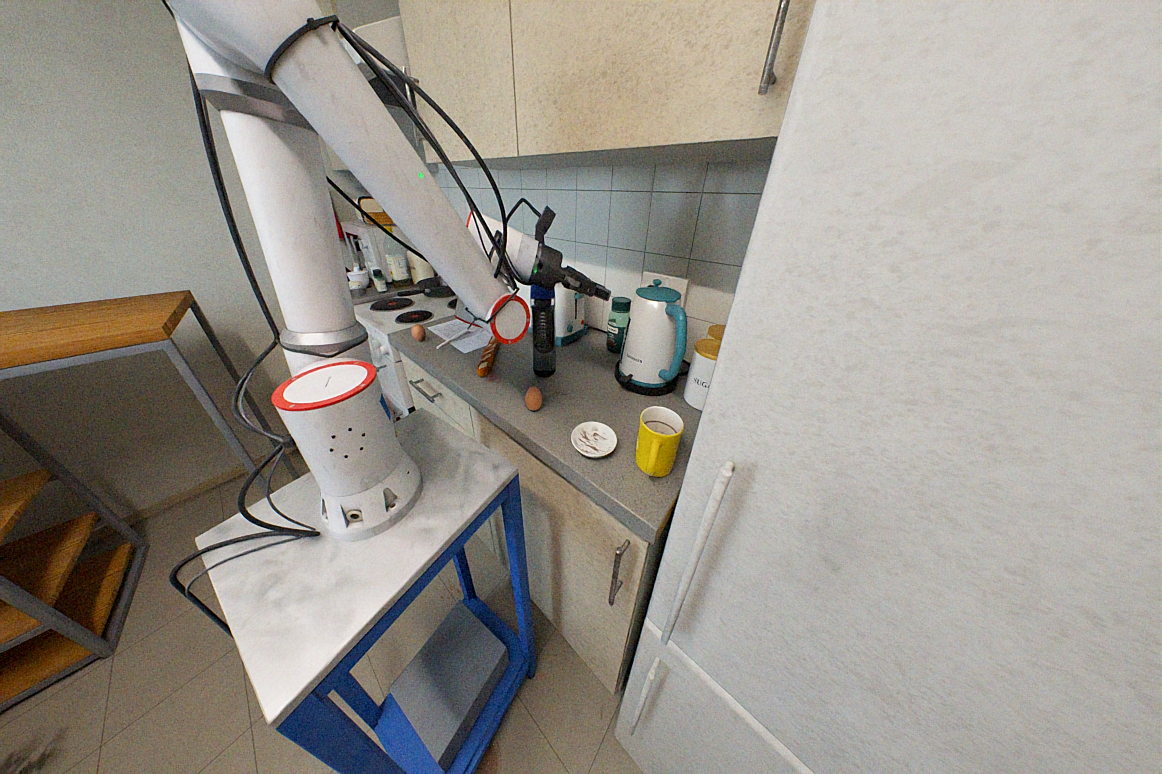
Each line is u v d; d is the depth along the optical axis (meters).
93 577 1.170
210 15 0.245
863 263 0.205
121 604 1.132
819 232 0.214
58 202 1.070
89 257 1.146
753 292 0.254
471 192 1.380
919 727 0.286
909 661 0.272
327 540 0.440
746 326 0.266
